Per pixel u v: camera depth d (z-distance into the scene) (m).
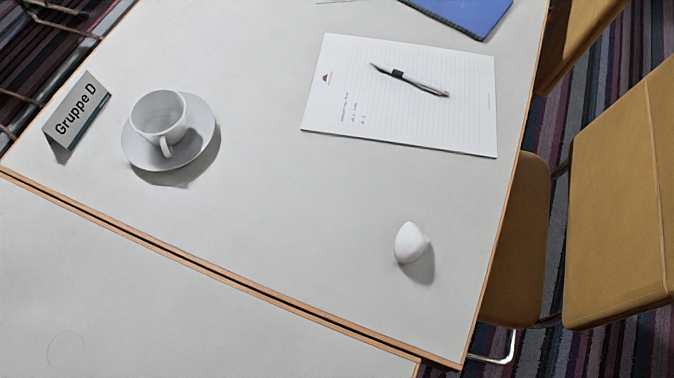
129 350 0.515
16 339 0.516
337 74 0.711
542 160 0.972
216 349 0.519
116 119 0.675
